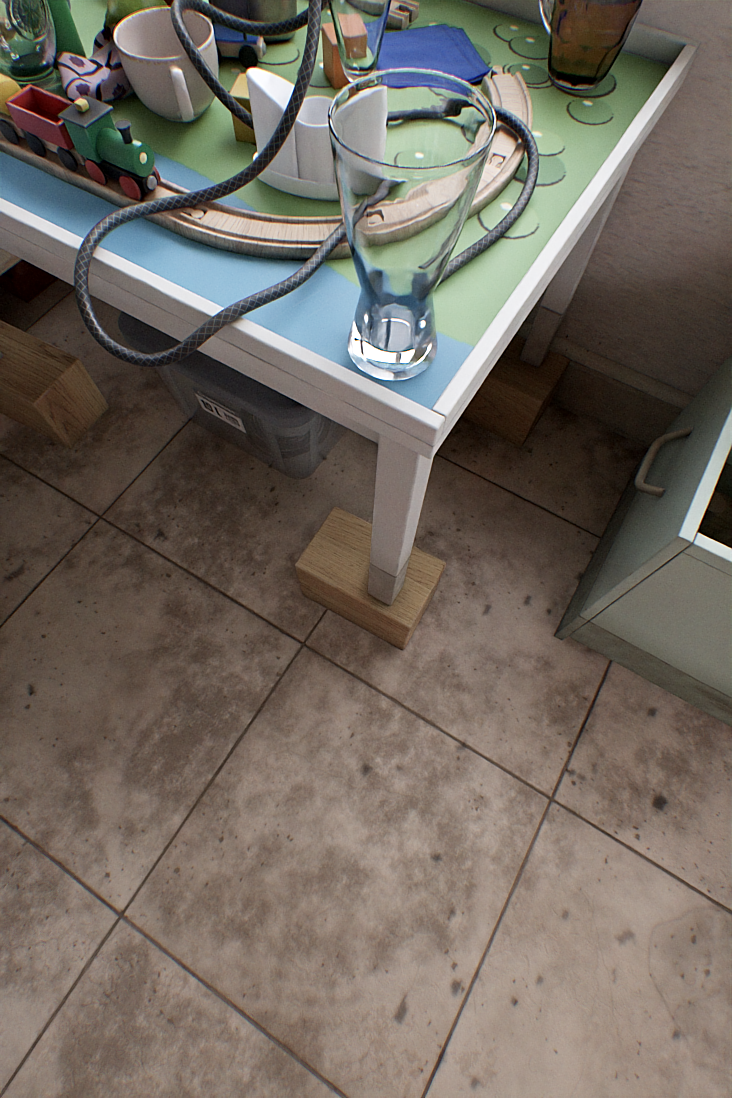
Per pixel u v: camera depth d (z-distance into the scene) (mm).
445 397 399
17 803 830
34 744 864
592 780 853
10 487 1052
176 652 926
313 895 786
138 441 1098
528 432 1056
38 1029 722
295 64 612
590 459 1093
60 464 1074
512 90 576
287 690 903
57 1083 700
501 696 903
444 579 985
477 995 742
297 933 768
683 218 770
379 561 693
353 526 870
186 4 516
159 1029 723
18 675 908
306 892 788
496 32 645
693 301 851
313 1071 709
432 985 746
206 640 935
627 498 976
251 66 604
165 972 748
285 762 858
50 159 526
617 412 1077
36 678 906
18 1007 731
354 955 758
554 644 939
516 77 590
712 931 774
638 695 906
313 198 519
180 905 779
